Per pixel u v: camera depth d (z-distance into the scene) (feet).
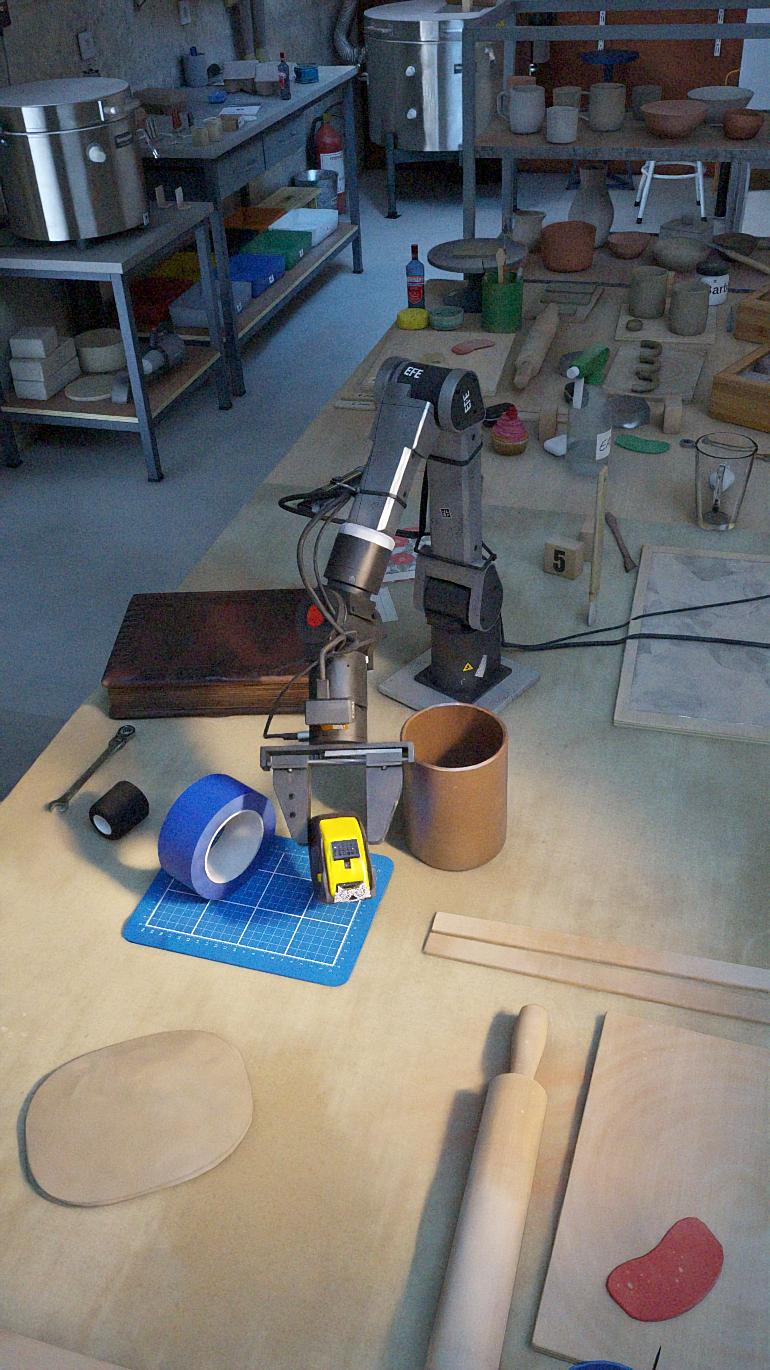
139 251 10.992
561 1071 3.304
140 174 11.208
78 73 13.014
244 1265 2.904
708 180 20.663
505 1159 2.927
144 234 11.440
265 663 4.641
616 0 8.959
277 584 5.511
